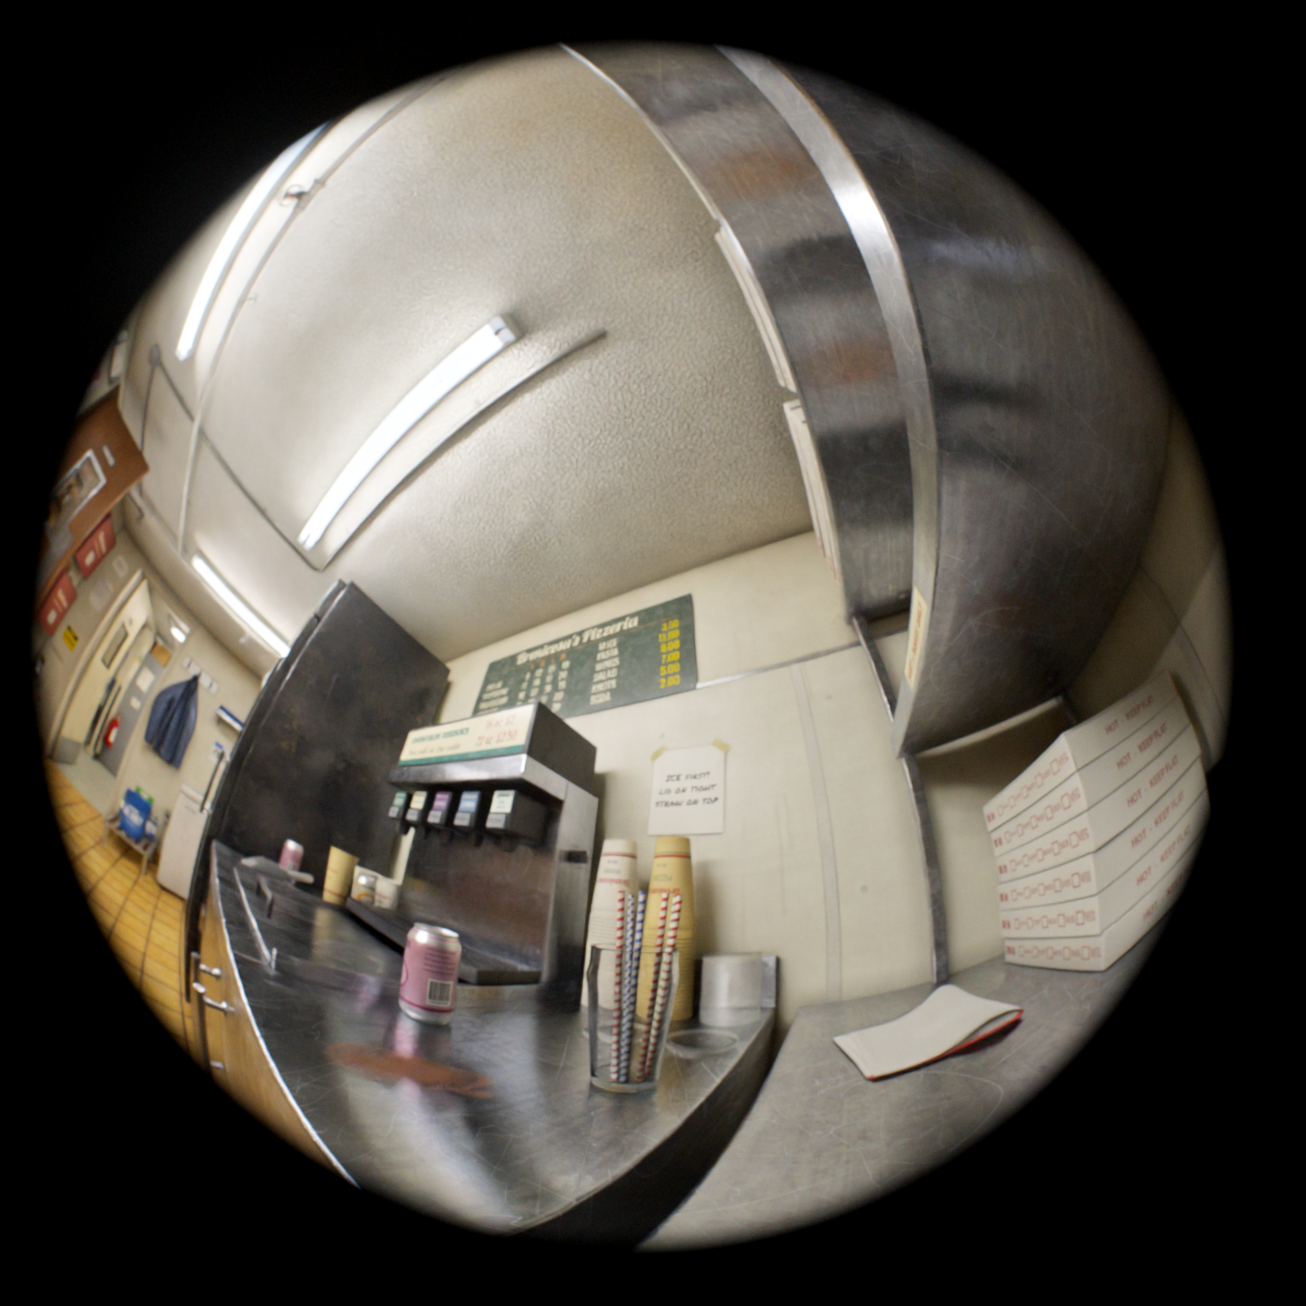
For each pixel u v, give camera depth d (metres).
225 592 1.322
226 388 0.550
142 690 1.661
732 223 0.250
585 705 1.077
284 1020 0.082
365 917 0.524
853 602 0.736
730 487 0.998
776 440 0.870
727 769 0.756
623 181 0.361
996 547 0.213
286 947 0.202
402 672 1.312
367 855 0.925
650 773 0.842
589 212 0.432
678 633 1.077
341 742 0.989
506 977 0.408
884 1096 0.072
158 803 0.928
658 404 0.832
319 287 0.432
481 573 1.302
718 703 0.872
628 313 0.648
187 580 1.320
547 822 0.683
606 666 1.138
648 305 0.629
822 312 0.331
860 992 0.346
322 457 0.892
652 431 0.891
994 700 0.387
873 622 0.781
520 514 1.110
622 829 0.780
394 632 1.317
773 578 1.035
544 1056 0.210
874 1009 0.260
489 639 1.586
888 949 0.373
